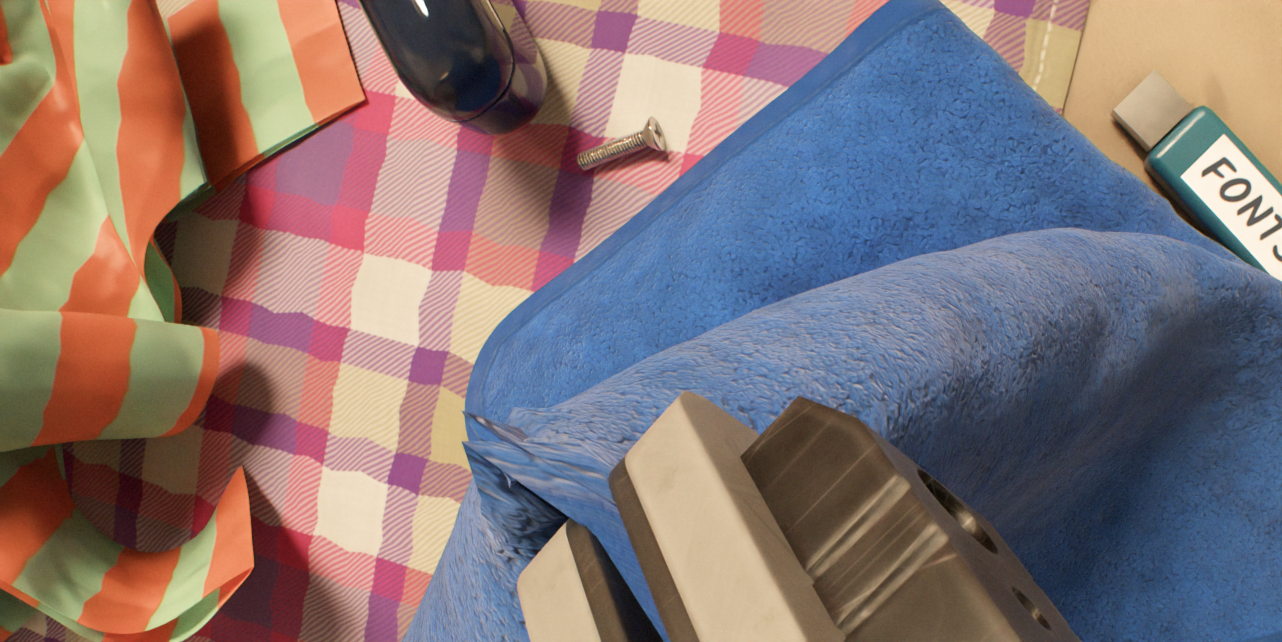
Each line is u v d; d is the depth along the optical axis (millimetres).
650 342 201
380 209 228
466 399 226
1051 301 124
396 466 240
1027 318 118
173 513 254
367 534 245
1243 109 194
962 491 119
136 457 253
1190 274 156
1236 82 193
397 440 239
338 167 228
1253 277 163
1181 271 155
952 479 111
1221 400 184
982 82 183
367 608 249
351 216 229
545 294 221
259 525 250
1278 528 198
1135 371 151
